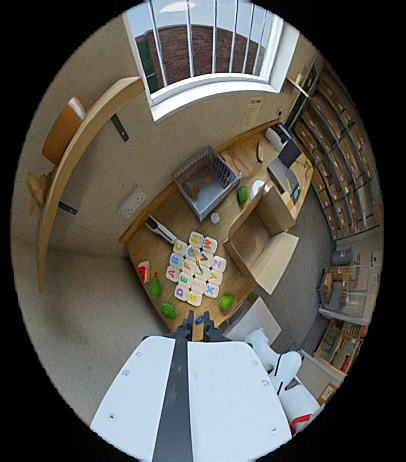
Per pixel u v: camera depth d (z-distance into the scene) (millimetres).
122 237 571
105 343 227
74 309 167
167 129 335
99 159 210
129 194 424
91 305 270
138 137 277
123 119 190
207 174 652
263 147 729
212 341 79
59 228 161
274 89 380
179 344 64
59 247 181
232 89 313
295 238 389
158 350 53
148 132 291
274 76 286
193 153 553
